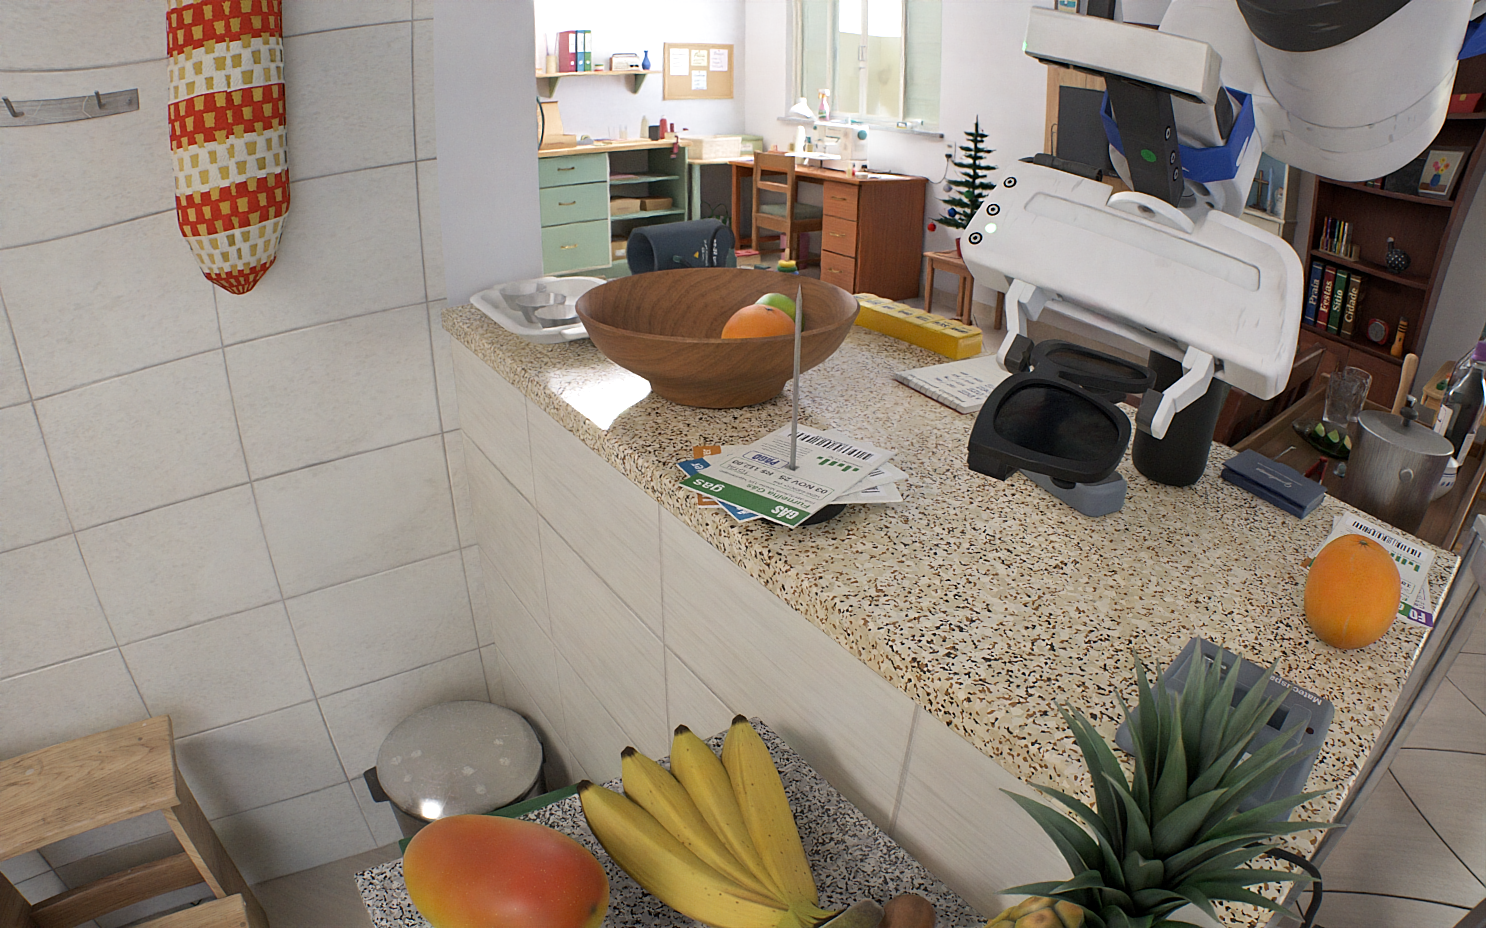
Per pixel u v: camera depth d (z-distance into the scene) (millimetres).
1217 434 1177
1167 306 368
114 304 838
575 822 493
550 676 1126
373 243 1030
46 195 735
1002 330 4503
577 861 377
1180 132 361
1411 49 271
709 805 456
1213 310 353
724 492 569
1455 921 1101
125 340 863
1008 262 426
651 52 5491
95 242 793
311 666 1190
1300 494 585
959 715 423
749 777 471
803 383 836
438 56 977
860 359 906
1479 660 1723
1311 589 423
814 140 5068
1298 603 469
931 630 470
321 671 1203
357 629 1219
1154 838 206
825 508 581
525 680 1260
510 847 381
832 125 4927
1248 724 191
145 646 1004
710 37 5691
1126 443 324
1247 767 213
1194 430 601
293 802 1245
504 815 962
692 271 902
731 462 611
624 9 5239
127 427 902
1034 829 406
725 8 5654
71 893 945
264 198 810
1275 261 334
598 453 744
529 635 1162
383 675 1274
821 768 580
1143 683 229
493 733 1172
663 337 675
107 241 803
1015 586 509
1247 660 395
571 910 356
